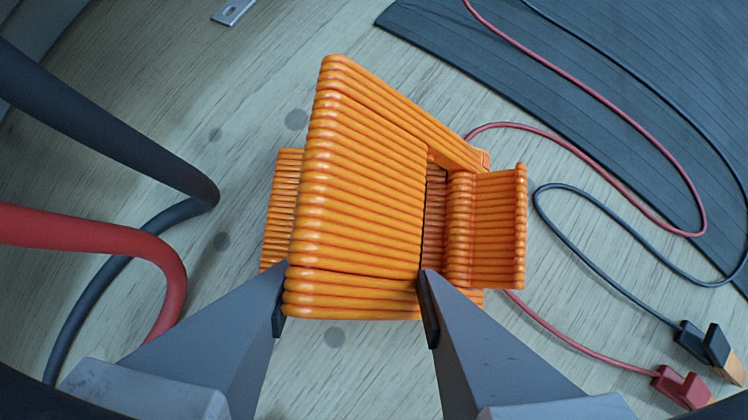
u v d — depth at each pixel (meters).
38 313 0.175
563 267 0.170
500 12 0.203
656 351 0.156
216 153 0.193
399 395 0.160
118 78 0.213
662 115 0.183
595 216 0.175
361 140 0.102
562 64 0.192
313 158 0.092
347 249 0.096
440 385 0.079
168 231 0.184
